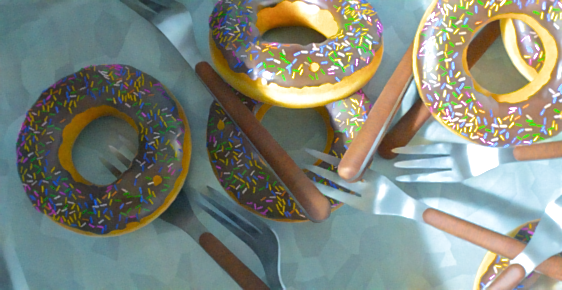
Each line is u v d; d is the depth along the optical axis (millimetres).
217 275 474
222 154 453
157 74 491
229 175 451
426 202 480
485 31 478
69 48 493
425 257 476
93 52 493
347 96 433
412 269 475
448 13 421
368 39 432
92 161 483
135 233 477
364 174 453
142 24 495
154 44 493
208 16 496
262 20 460
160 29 453
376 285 473
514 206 480
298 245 476
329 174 445
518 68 469
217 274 474
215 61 438
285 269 474
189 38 461
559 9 414
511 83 490
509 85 490
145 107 449
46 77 490
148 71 491
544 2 414
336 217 479
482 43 476
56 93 460
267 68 416
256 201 450
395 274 474
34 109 461
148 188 439
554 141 471
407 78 451
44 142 454
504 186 481
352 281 474
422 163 469
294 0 466
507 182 482
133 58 492
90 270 474
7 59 492
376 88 490
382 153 471
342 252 476
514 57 463
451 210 479
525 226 451
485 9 419
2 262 469
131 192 439
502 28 463
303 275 474
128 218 440
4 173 482
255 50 422
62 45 493
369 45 431
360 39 431
